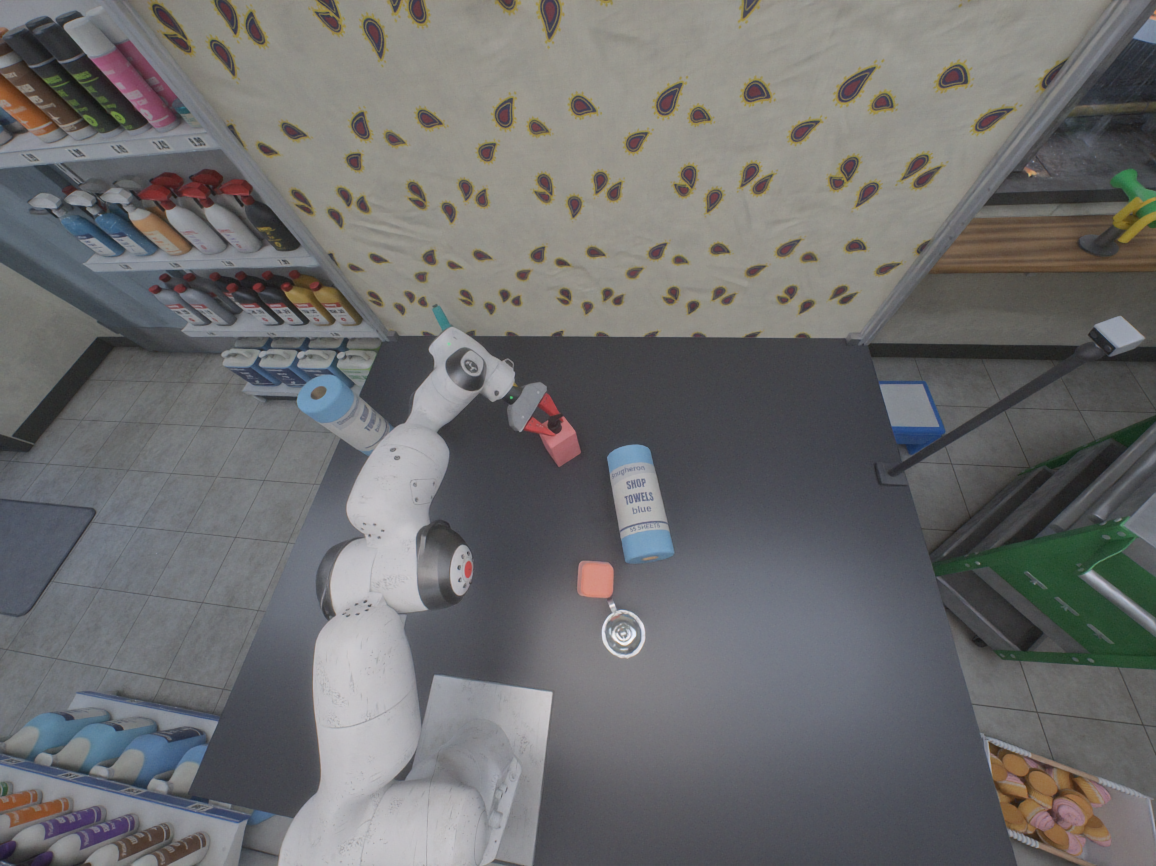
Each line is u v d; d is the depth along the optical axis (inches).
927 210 32.13
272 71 28.29
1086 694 50.22
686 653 32.95
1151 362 70.31
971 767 27.67
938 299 63.93
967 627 55.07
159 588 71.56
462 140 31.18
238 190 48.17
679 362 47.02
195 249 58.04
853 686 30.62
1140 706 49.06
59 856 33.97
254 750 33.15
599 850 27.88
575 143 30.52
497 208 36.09
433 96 28.69
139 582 72.57
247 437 85.77
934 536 61.04
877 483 37.72
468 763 25.23
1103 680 50.67
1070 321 64.81
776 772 28.77
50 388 94.56
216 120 31.30
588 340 50.23
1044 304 62.47
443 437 45.82
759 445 40.92
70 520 80.38
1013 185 51.25
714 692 31.47
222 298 70.27
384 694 17.29
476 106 28.98
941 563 51.07
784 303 42.40
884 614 32.63
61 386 96.26
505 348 51.19
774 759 29.12
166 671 64.55
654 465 41.20
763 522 37.23
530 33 25.03
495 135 30.61
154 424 90.74
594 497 40.30
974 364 74.15
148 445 87.96
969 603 53.92
